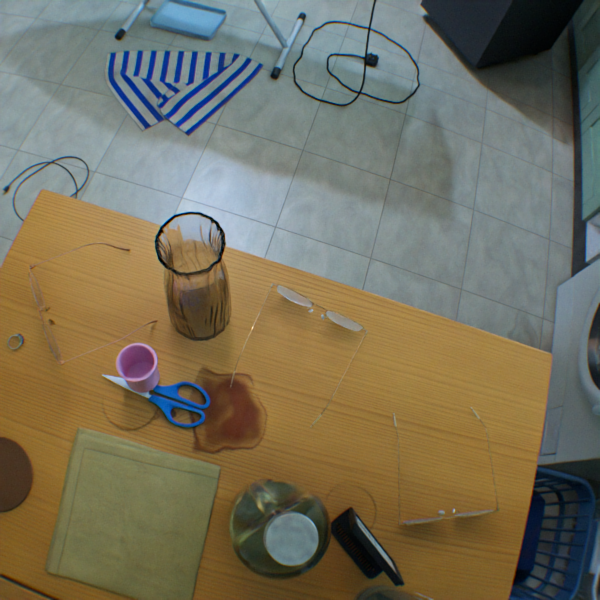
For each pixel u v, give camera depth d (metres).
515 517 0.622
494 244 1.641
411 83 1.840
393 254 1.579
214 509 0.586
